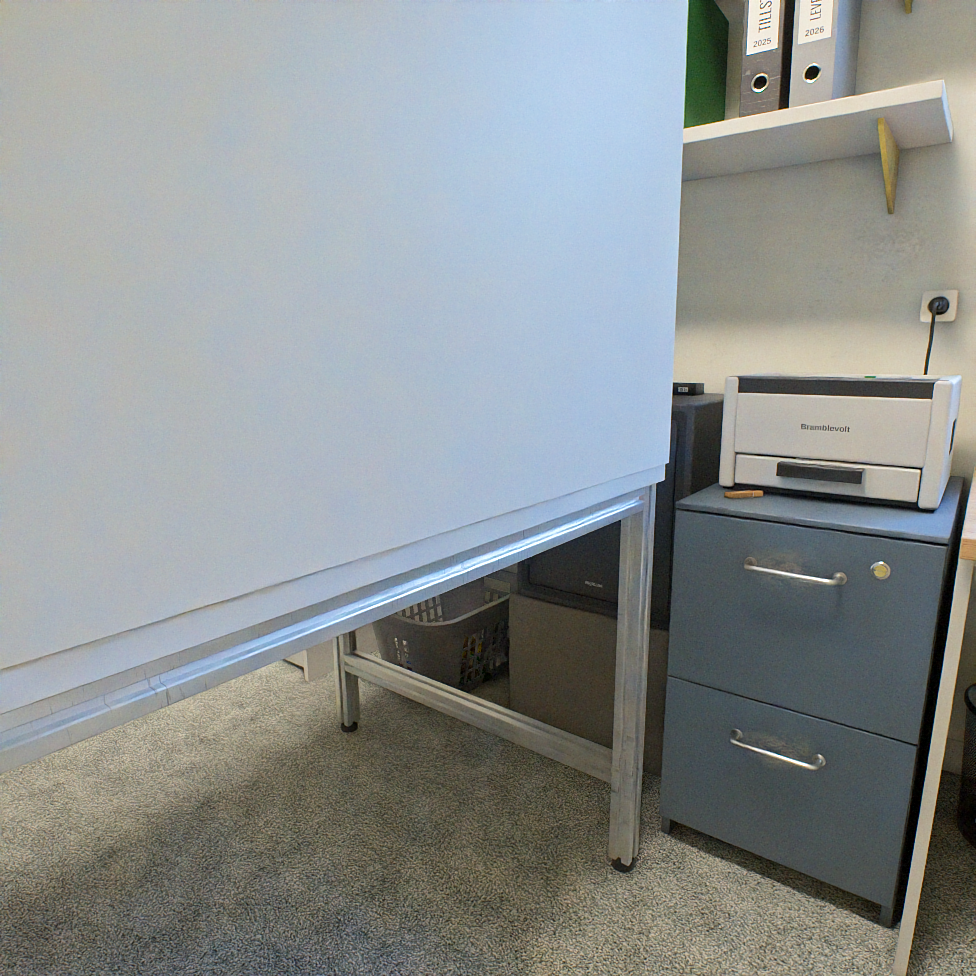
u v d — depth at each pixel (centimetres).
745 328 166.7
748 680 118.4
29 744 42.1
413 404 63.4
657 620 149.1
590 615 158.7
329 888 122.6
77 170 38.9
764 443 124.7
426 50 59.1
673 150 99.8
